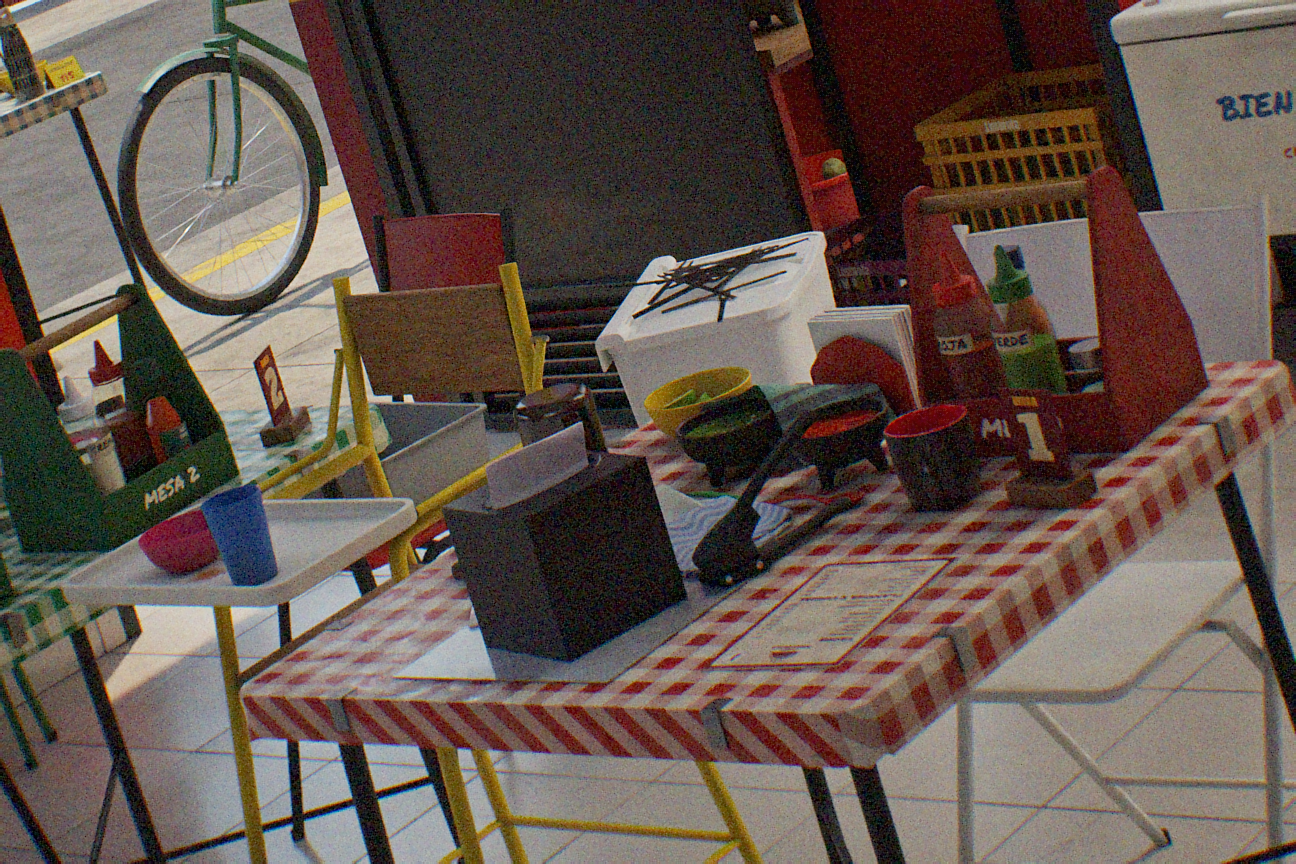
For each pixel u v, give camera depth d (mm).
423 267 5081
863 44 6608
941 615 3001
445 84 6674
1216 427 3284
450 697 3179
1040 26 6314
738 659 3042
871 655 2957
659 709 2989
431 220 5060
